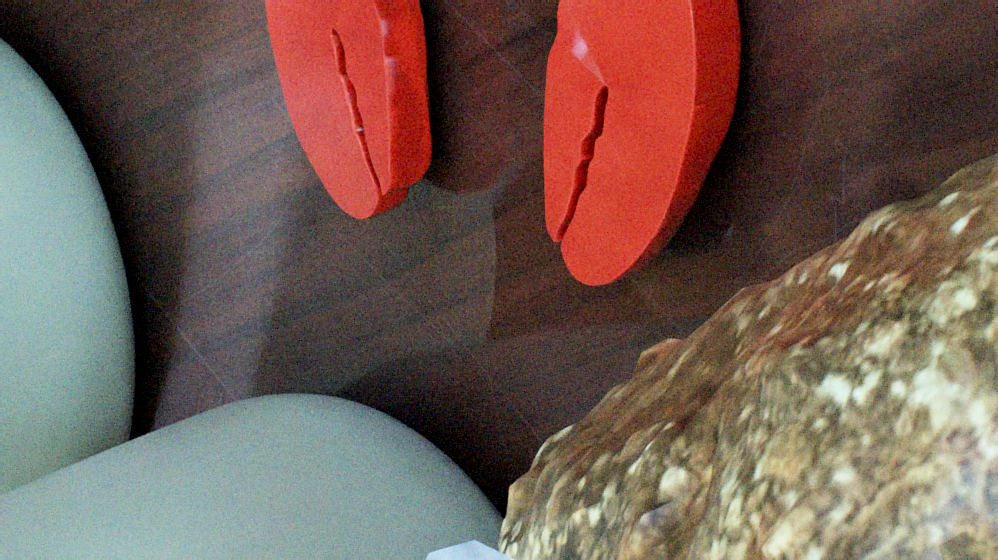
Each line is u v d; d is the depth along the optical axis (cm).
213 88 41.1
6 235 42.0
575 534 26.5
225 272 41.9
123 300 43.3
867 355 23.3
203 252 42.2
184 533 35.3
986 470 22.0
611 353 35.5
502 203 36.6
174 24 41.6
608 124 33.1
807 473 23.1
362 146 36.9
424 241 38.0
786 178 32.5
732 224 33.3
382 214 38.6
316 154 37.7
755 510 23.4
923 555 21.9
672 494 25.0
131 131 43.1
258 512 35.7
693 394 26.5
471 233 37.2
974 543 21.9
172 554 35.0
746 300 27.1
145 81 42.5
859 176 31.6
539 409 36.8
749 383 24.8
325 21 37.0
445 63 36.9
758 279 33.2
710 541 23.9
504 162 36.4
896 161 31.1
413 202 38.0
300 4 37.4
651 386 27.8
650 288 34.7
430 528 36.2
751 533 23.4
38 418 42.5
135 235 43.6
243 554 35.1
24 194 42.3
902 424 22.7
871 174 31.5
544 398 36.7
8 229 42.0
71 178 42.9
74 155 43.2
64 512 35.7
